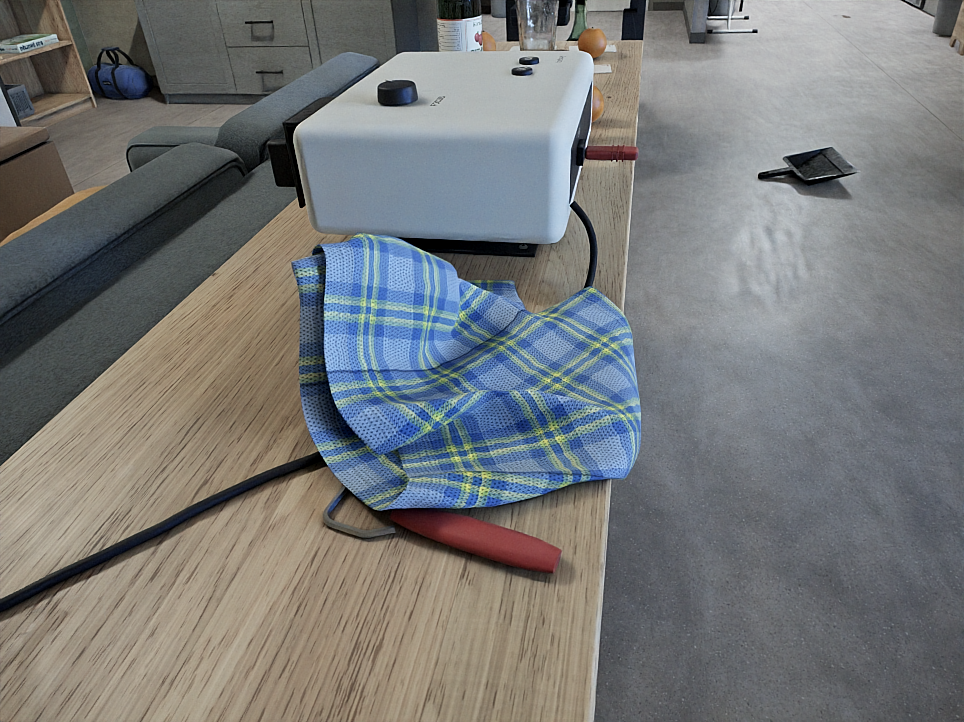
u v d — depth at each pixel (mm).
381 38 3883
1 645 311
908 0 6161
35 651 308
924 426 1581
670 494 1444
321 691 287
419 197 546
